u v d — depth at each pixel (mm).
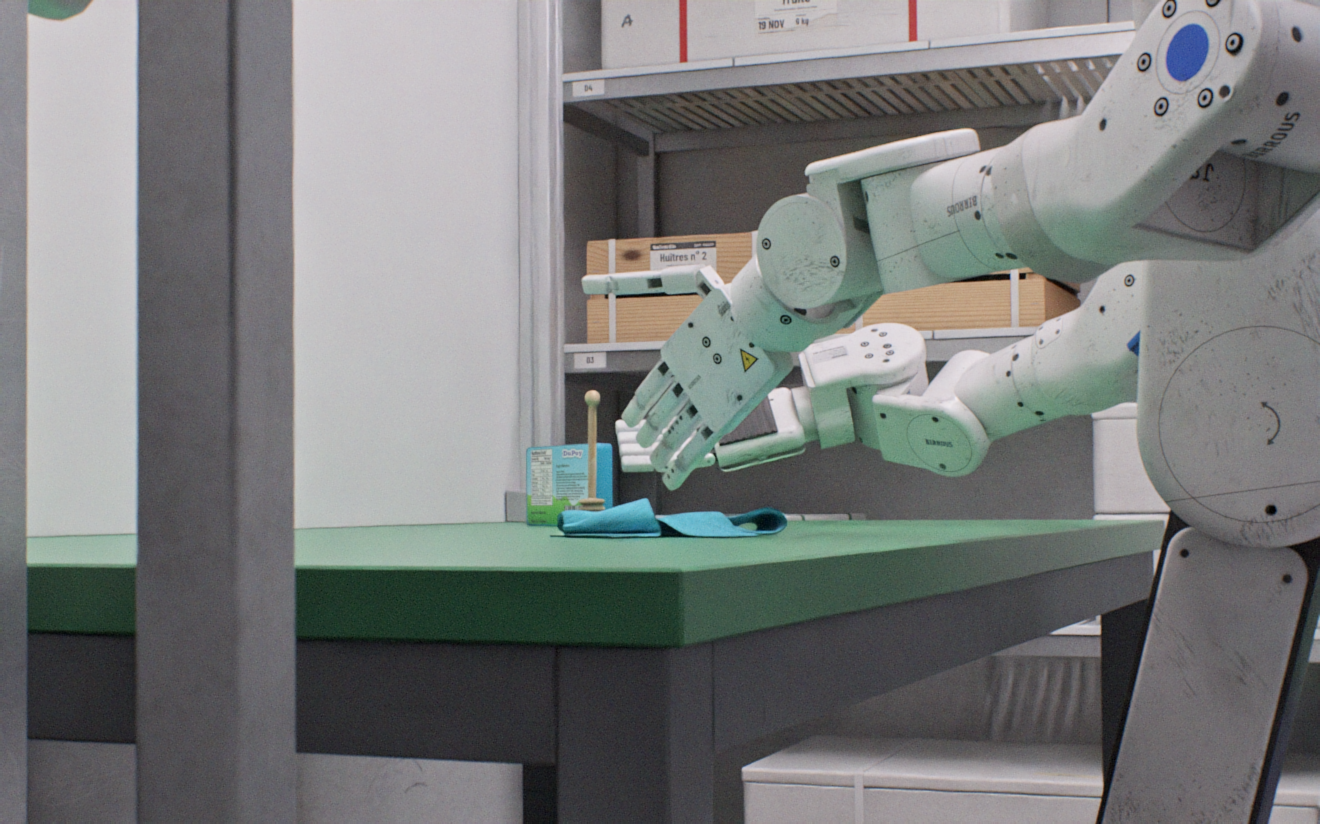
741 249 2760
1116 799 1305
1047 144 1108
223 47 472
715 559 819
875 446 1816
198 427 472
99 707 835
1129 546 1761
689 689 755
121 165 1560
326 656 792
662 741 735
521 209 2233
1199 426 1236
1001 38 2598
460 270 2099
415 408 2001
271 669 482
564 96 2829
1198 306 1239
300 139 1808
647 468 1791
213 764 468
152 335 478
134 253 1574
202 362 472
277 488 486
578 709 749
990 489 3073
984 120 3042
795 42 2715
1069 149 1082
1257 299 1224
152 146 479
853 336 1808
